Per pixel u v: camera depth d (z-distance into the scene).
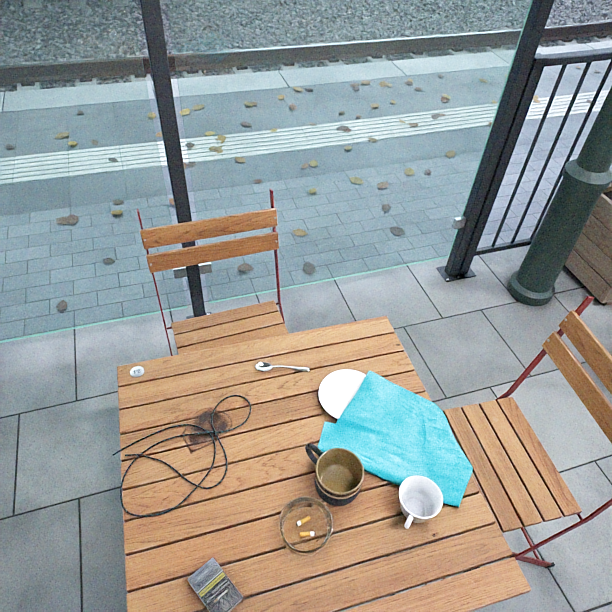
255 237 1.640
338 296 2.491
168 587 0.929
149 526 1.000
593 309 2.512
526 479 1.398
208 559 0.964
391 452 1.125
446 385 2.160
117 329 2.284
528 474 1.408
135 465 1.082
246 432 1.153
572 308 2.510
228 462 1.096
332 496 1.010
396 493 1.066
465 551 0.995
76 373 2.116
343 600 0.927
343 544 0.993
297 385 1.236
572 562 1.701
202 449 1.113
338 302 2.463
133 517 1.011
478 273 2.653
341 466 1.093
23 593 1.569
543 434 2.024
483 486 1.378
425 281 2.594
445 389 2.146
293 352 1.313
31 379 2.087
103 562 1.635
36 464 1.845
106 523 1.717
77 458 1.867
